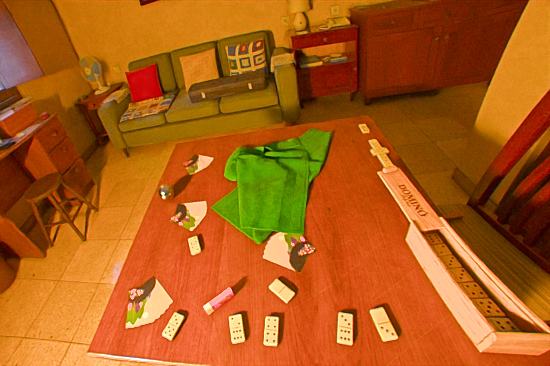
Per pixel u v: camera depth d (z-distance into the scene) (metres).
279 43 2.576
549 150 0.902
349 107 2.434
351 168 0.696
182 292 0.514
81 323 1.239
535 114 0.591
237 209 0.674
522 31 0.945
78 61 2.863
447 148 1.650
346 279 0.454
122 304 0.516
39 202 2.152
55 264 1.628
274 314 0.436
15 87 2.082
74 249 1.713
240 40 2.351
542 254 0.600
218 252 0.580
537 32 0.900
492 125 1.116
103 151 2.924
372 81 2.218
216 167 0.854
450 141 1.698
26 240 1.588
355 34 2.118
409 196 0.507
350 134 0.826
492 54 1.958
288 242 0.555
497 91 1.069
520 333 0.295
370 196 0.599
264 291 0.478
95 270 1.522
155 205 0.767
